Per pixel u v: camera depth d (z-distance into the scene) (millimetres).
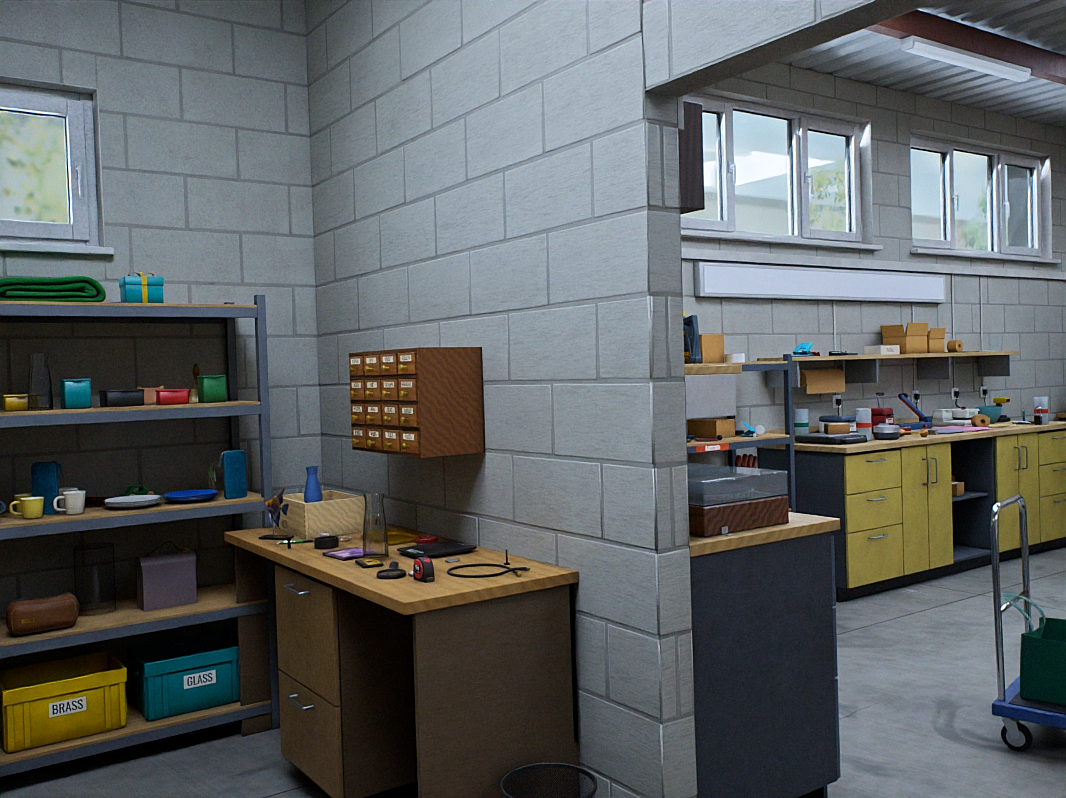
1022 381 7760
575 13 2702
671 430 2535
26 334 3676
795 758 2857
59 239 3817
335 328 4170
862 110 6586
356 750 2939
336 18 4033
